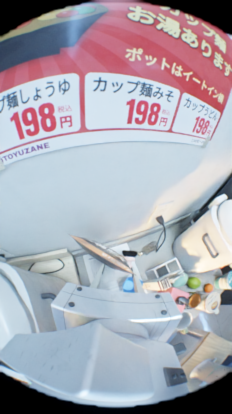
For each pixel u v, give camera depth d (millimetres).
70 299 88
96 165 176
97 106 106
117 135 146
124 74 81
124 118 128
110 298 100
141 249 530
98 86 87
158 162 214
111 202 268
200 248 350
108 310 82
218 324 685
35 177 150
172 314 74
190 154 222
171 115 138
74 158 153
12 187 142
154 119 139
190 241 402
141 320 71
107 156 170
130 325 64
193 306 288
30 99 71
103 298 98
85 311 76
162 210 397
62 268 397
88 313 74
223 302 414
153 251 527
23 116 81
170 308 83
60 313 72
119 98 105
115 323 65
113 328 59
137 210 344
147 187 269
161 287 258
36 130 101
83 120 115
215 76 74
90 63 62
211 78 79
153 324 69
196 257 371
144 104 117
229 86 83
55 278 300
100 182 208
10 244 258
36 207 196
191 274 457
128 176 219
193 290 407
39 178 154
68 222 272
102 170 188
